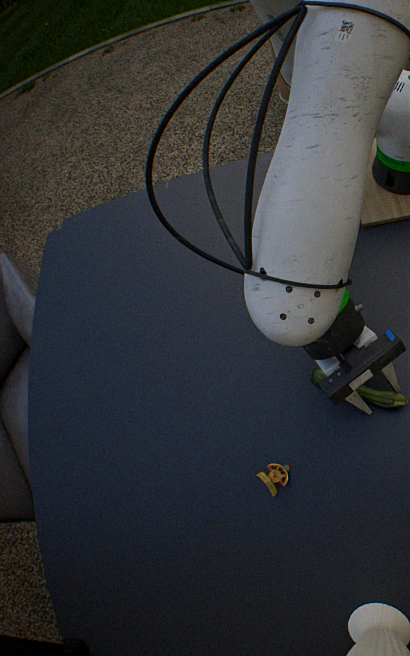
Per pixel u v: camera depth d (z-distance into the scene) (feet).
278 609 1.649
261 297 1.070
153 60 7.942
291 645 1.573
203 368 2.114
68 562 1.542
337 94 0.909
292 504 1.881
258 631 1.584
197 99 7.187
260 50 8.042
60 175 6.224
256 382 2.113
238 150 6.574
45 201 5.939
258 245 1.045
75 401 1.937
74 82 7.689
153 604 1.552
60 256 2.313
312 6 0.817
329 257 1.075
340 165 0.993
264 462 1.951
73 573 1.521
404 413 2.118
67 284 2.232
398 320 2.323
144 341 2.138
